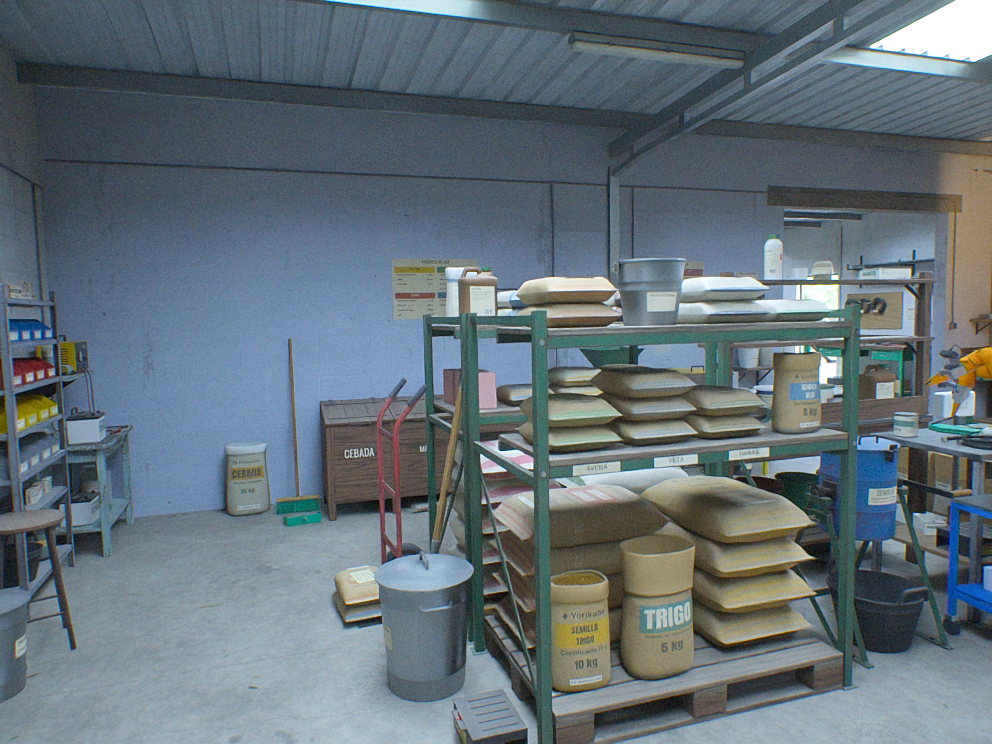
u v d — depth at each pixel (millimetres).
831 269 3636
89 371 4658
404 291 5649
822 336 2488
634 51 4145
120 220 4970
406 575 2614
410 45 4407
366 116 5460
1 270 4008
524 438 2576
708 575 2723
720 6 4116
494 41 4410
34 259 4583
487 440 3409
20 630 2707
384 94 5153
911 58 4830
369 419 5001
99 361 4992
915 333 8113
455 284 3580
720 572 2606
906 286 3919
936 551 3310
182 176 5077
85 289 4932
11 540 3969
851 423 2554
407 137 5574
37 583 3499
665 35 4215
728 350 3262
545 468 2175
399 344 5674
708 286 2417
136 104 4949
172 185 5060
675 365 6518
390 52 4526
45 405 3844
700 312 2457
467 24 4214
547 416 2164
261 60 4546
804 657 2593
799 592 2701
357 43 4410
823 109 5921
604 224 6180
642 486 3314
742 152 6583
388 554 3667
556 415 2258
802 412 2533
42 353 4132
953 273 7528
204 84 4765
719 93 4708
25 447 3635
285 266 5349
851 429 2556
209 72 4690
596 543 2695
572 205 6070
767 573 2711
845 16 3647
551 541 2597
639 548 2594
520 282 5968
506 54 4589
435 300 5737
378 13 3979
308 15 3971
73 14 3858
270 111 5235
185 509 5247
